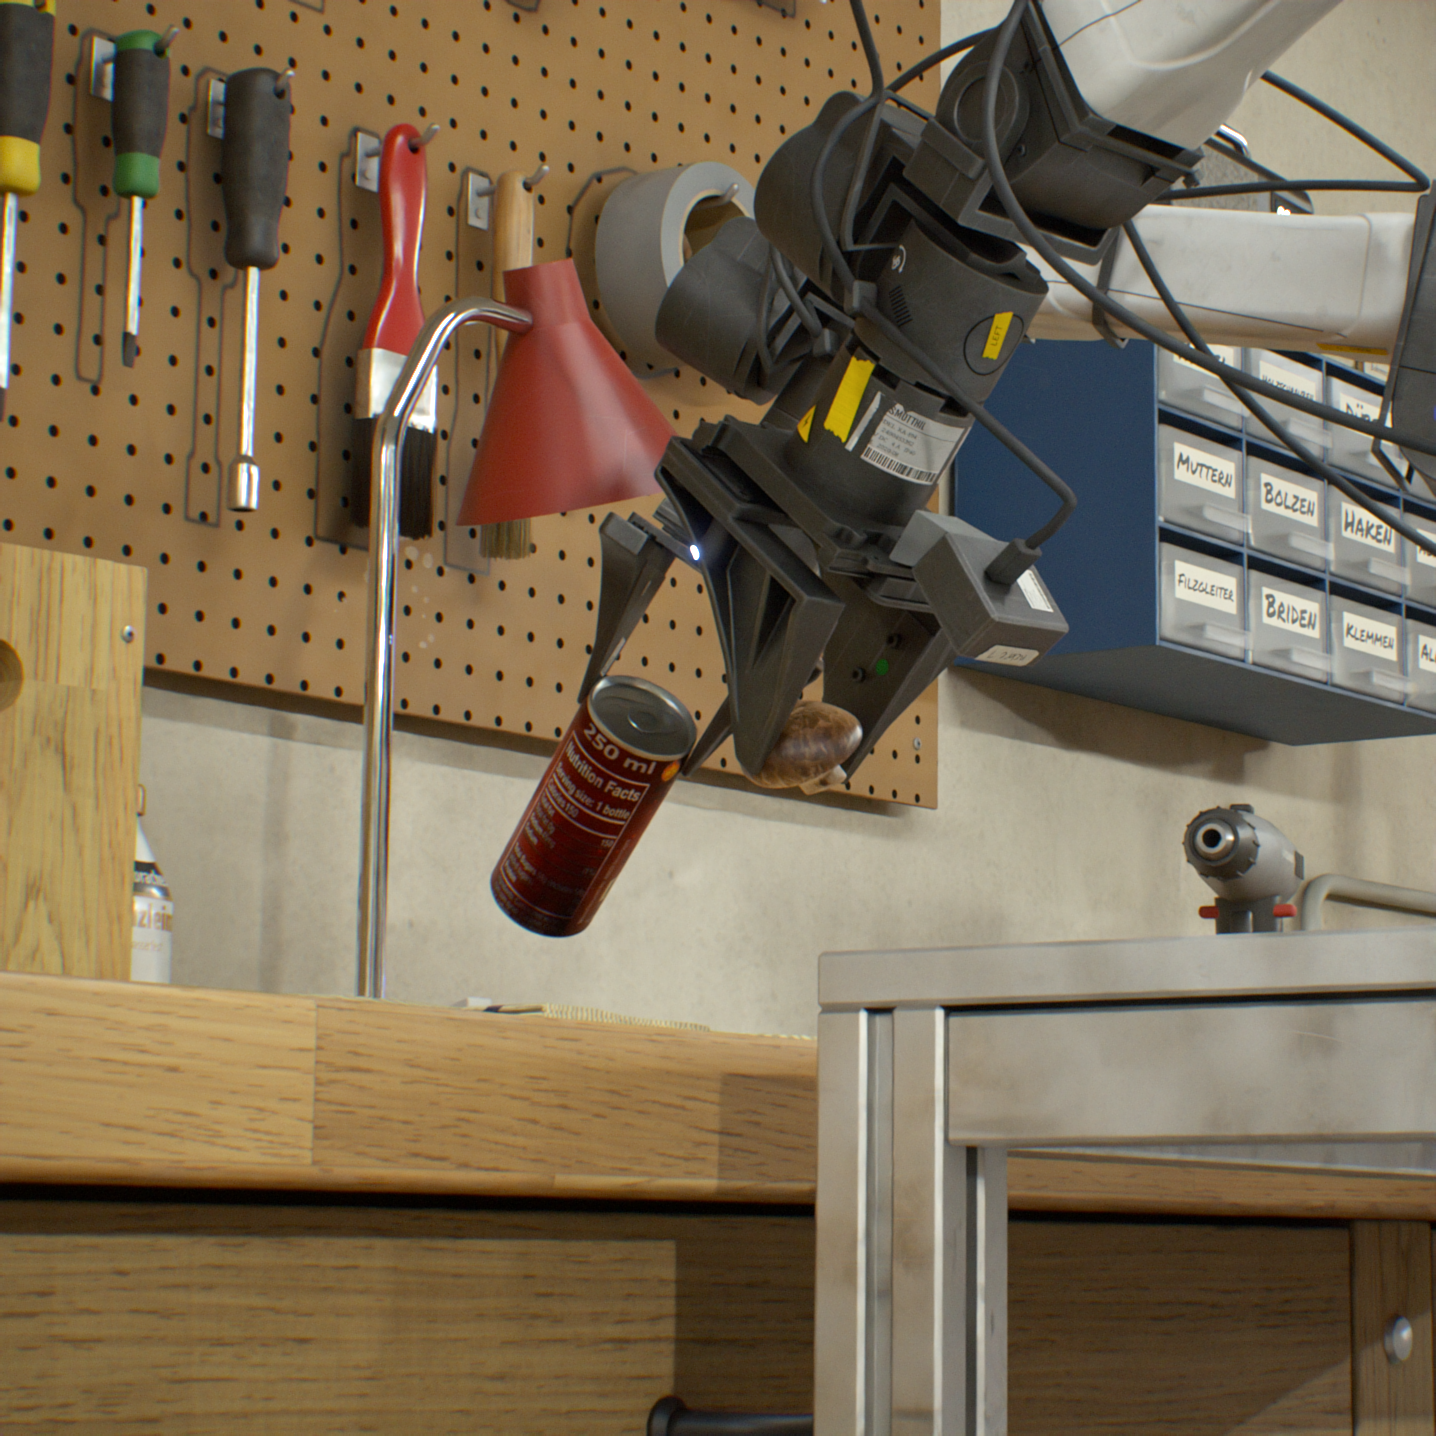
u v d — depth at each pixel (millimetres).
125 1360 979
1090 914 2591
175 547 1863
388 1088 1013
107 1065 930
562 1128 1071
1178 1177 1353
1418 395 1538
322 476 1957
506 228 2053
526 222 2056
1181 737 2719
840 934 2342
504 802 2088
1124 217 1370
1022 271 1364
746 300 1648
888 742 2365
